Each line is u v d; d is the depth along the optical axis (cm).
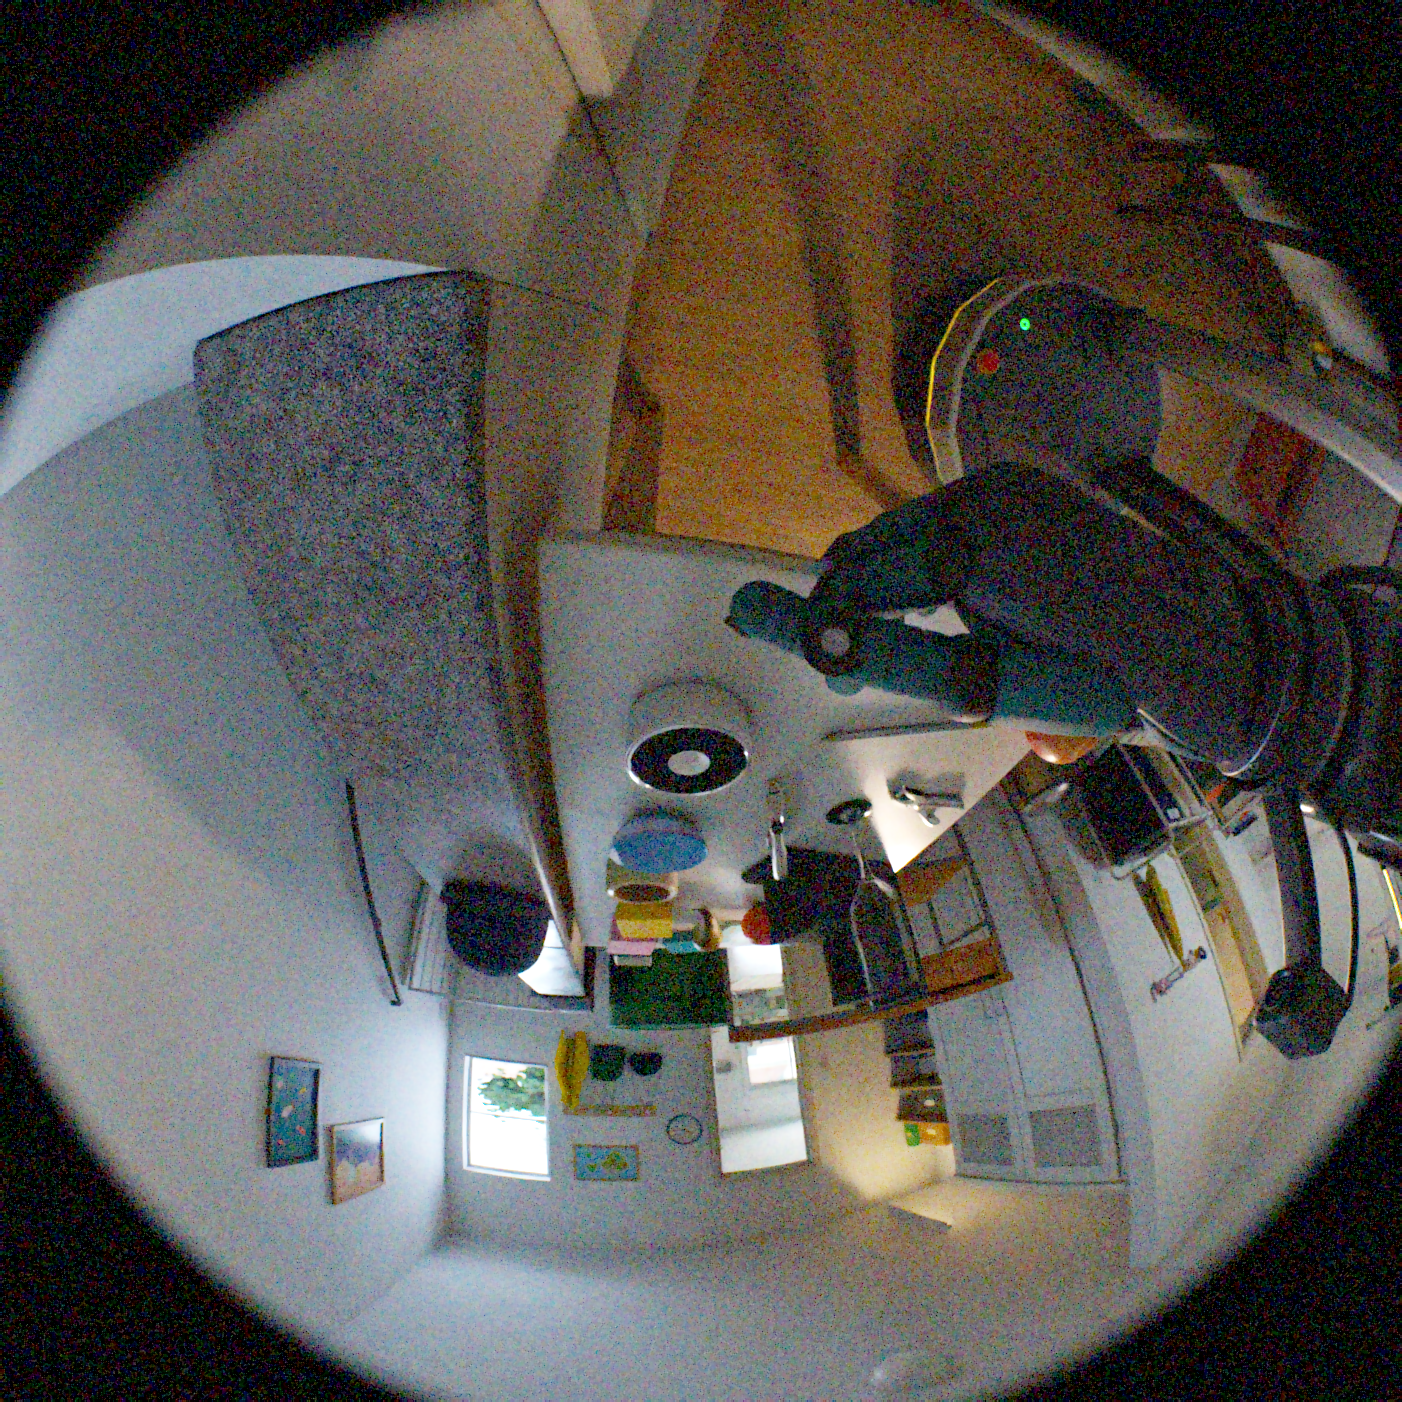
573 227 18.9
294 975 95.9
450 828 37.4
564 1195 169.2
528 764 42.3
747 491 93.7
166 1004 36.0
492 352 16.1
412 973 186.1
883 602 10.6
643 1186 186.2
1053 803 144.2
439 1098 188.6
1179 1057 75.4
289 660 21.4
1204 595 6.1
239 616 81.4
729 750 33.8
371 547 17.3
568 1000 141.0
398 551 17.8
